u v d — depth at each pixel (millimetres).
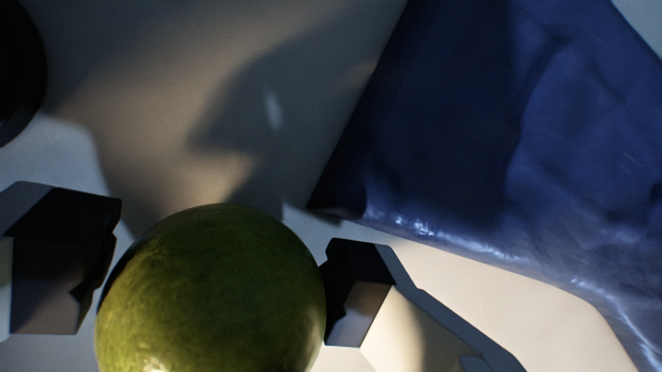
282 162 92
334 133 95
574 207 109
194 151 86
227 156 88
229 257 55
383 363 69
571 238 109
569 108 107
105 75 80
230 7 85
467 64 96
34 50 72
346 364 103
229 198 89
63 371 84
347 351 102
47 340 82
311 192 95
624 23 106
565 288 115
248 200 91
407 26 90
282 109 91
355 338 72
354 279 65
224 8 85
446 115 94
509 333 117
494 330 115
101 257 61
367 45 94
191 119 85
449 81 94
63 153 79
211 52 85
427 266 106
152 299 50
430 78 91
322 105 93
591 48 103
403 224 94
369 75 95
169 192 86
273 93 90
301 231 95
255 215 67
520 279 116
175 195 86
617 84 108
